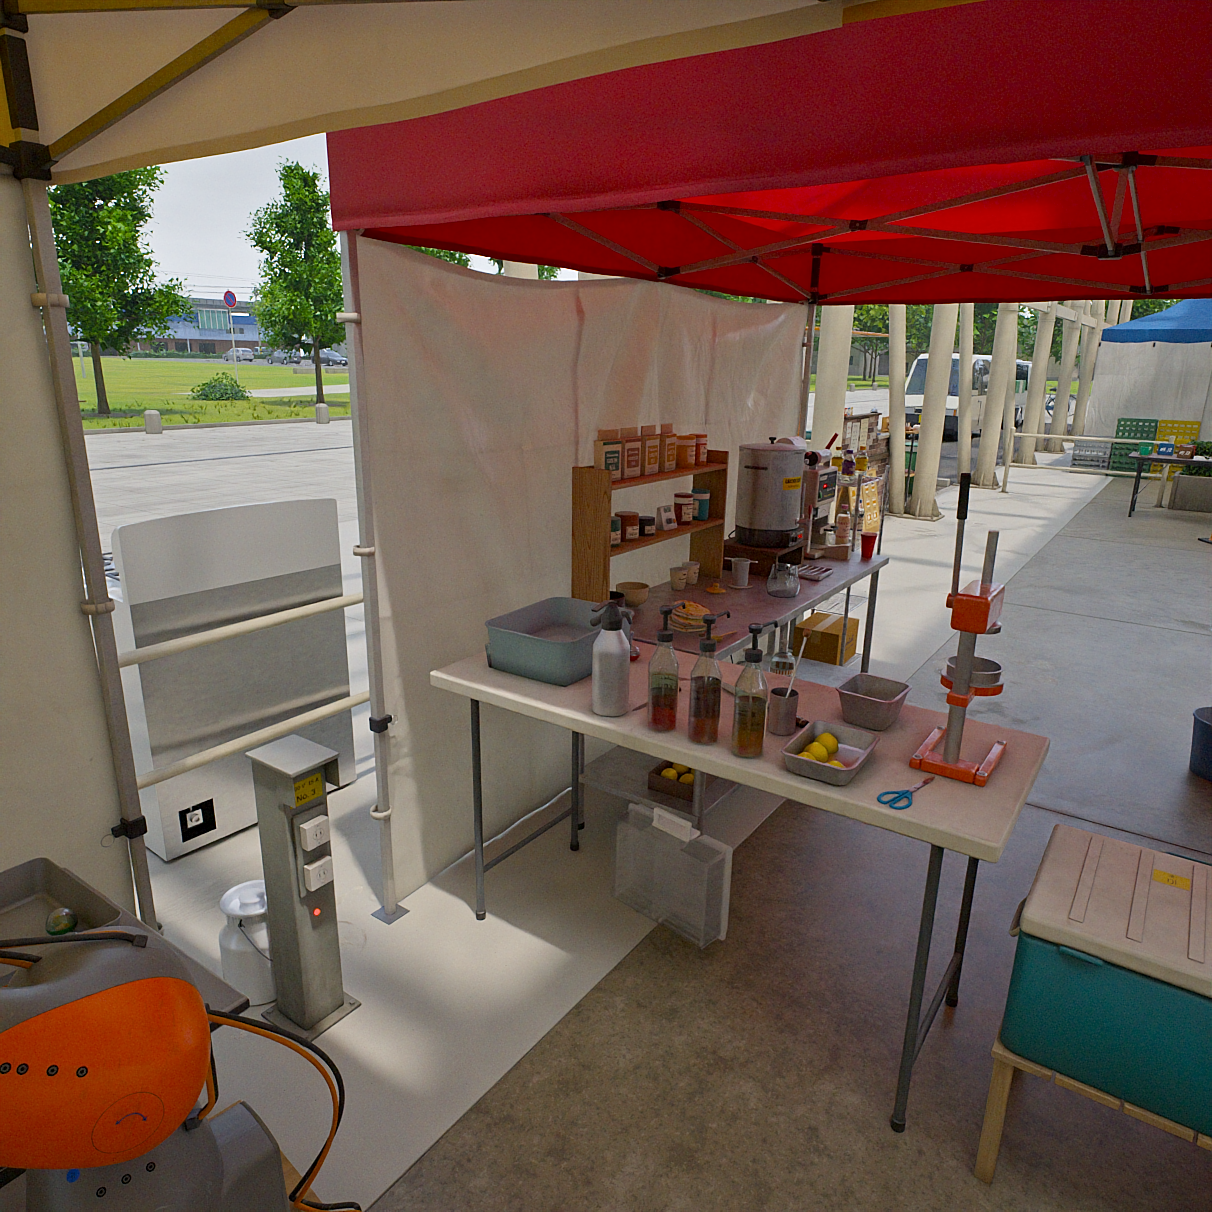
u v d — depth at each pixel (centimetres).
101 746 184.2
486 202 180.4
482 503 271.9
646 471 300.6
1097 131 118.6
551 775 331.0
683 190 155.5
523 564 292.2
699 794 278.5
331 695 326.4
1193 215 349.3
